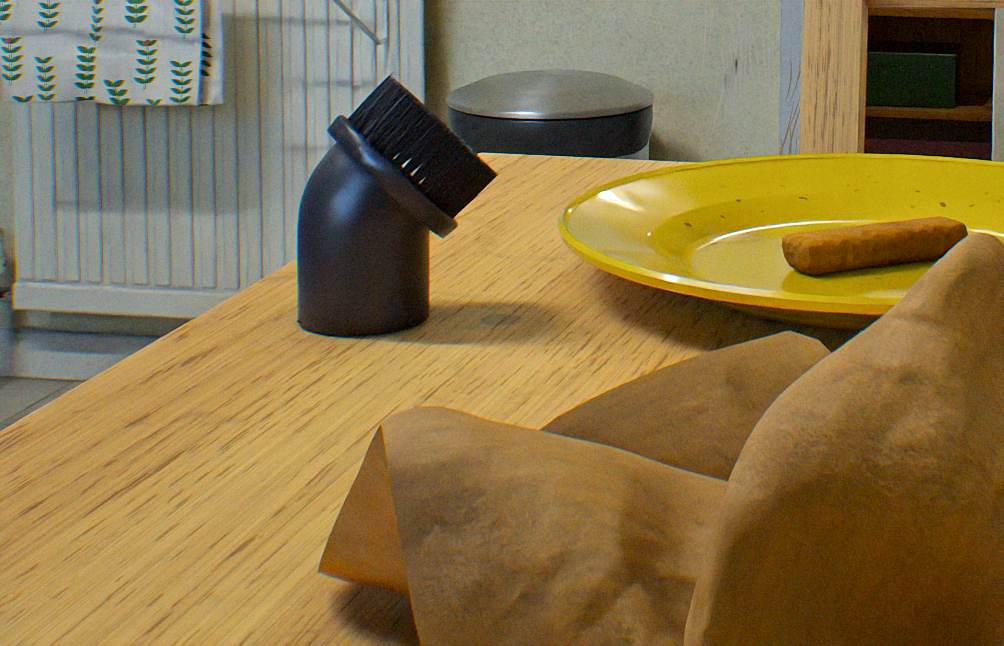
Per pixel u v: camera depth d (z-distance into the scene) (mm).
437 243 680
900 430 312
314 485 458
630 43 2749
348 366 545
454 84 2805
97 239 2844
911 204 700
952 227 639
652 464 337
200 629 385
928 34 4655
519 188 767
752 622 307
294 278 635
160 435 491
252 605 395
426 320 589
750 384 394
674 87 2743
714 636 302
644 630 306
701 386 389
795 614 310
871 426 313
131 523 437
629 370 542
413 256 578
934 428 311
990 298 327
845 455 311
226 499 450
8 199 2958
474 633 318
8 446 485
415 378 534
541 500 318
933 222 640
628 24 2746
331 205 570
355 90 2750
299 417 504
